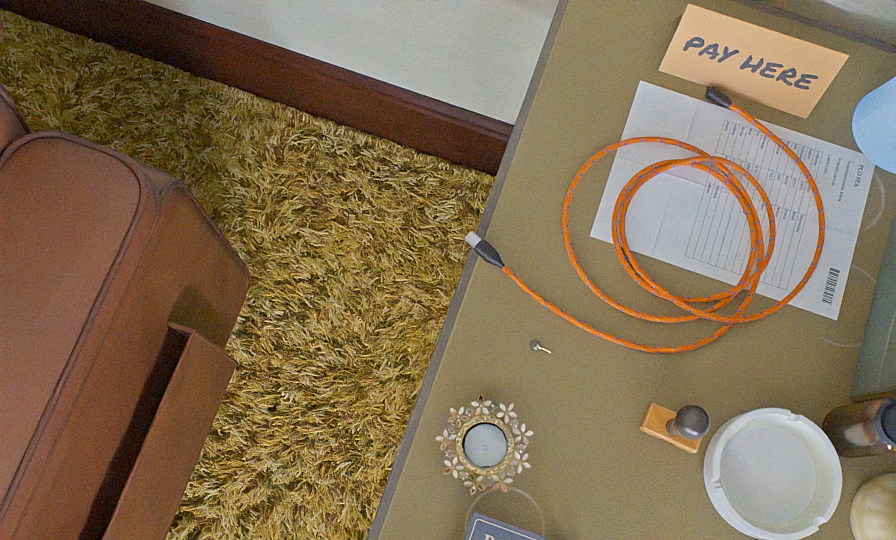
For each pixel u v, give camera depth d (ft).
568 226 2.703
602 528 2.492
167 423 3.687
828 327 2.646
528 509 2.500
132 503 3.594
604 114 2.795
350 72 4.671
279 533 4.718
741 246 2.697
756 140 2.782
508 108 4.464
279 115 5.297
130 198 3.009
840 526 2.508
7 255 2.920
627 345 2.604
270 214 5.167
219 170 5.206
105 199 2.991
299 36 4.508
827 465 2.475
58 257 2.925
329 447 4.822
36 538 3.116
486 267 2.666
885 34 2.975
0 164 3.035
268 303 5.012
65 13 5.136
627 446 2.548
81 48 5.374
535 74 2.825
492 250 2.635
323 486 4.781
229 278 4.316
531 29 3.699
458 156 5.133
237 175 5.192
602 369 2.600
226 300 4.389
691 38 2.707
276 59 4.759
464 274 2.662
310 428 4.867
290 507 4.752
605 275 2.669
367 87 4.698
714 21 2.638
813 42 2.872
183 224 3.477
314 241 5.105
